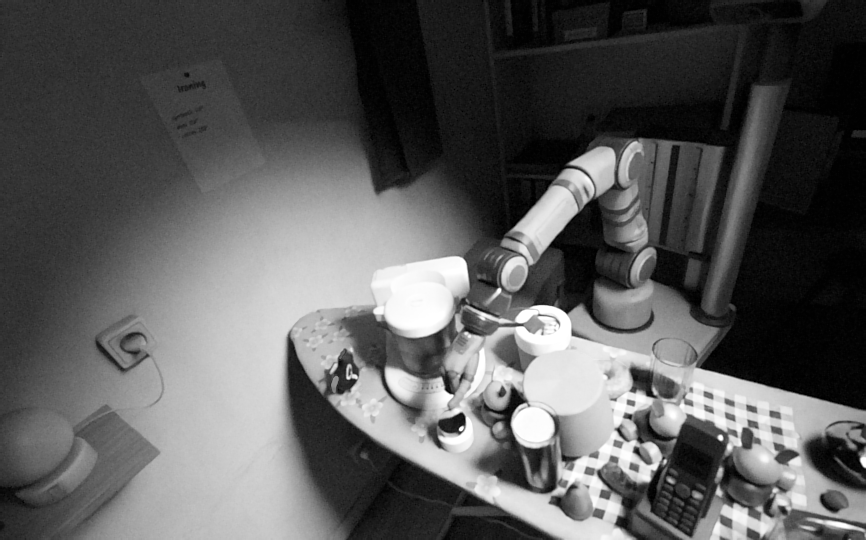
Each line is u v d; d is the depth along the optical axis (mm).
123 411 797
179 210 820
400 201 1408
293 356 1130
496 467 659
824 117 1180
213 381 944
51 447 580
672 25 1422
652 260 863
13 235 627
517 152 2071
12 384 655
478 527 1414
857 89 1357
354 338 991
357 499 1484
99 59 677
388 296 815
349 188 1199
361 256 1292
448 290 774
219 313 928
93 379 747
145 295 795
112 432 701
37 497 585
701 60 1670
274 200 998
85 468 627
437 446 709
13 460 547
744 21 601
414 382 790
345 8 1076
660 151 904
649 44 1733
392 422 768
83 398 739
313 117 1051
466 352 610
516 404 704
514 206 2156
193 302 875
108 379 767
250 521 1101
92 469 642
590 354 815
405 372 816
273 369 1081
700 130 883
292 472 1200
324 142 1094
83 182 687
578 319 1003
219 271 912
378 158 1182
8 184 613
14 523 585
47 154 644
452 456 689
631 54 1787
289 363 1122
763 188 1413
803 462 580
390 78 1109
